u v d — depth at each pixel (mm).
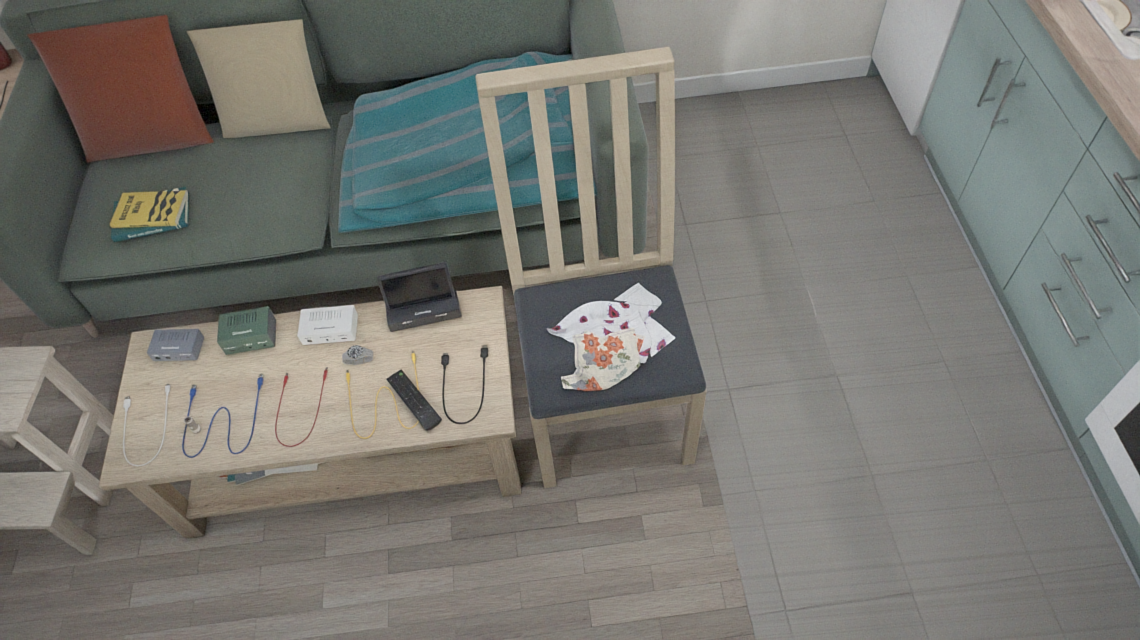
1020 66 2296
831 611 2175
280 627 2224
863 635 2137
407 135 2595
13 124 2495
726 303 2743
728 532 2308
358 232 2467
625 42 3083
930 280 2752
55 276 2479
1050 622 2130
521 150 2532
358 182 2496
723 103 3281
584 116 1913
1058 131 2164
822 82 3322
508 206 2049
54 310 2559
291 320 2268
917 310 2688
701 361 2622
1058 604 2154
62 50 2409
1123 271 1928
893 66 3047
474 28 2604
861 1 3058
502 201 2037
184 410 2126
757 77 3270
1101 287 2073
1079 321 2178
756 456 2432
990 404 2486
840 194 2983
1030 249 2357
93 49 2409
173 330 2217
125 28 2409
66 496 2259
